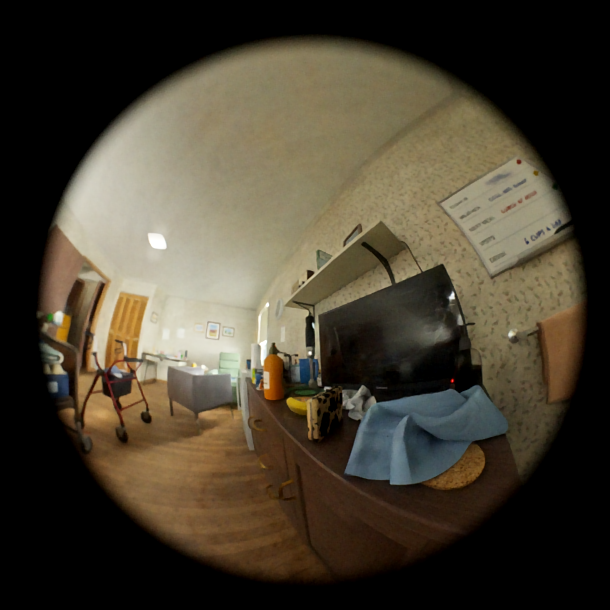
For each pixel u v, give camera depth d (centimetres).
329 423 20.6
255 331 350.2
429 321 28.2
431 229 36.4
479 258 20.5
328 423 20.4
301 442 16.8
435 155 20.9
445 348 23.2
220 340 304.0
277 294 208.7
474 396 7.1
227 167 59.0
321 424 18.6
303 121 33.5
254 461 60.6
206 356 268.9
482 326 20.1
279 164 69.0
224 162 53.4
